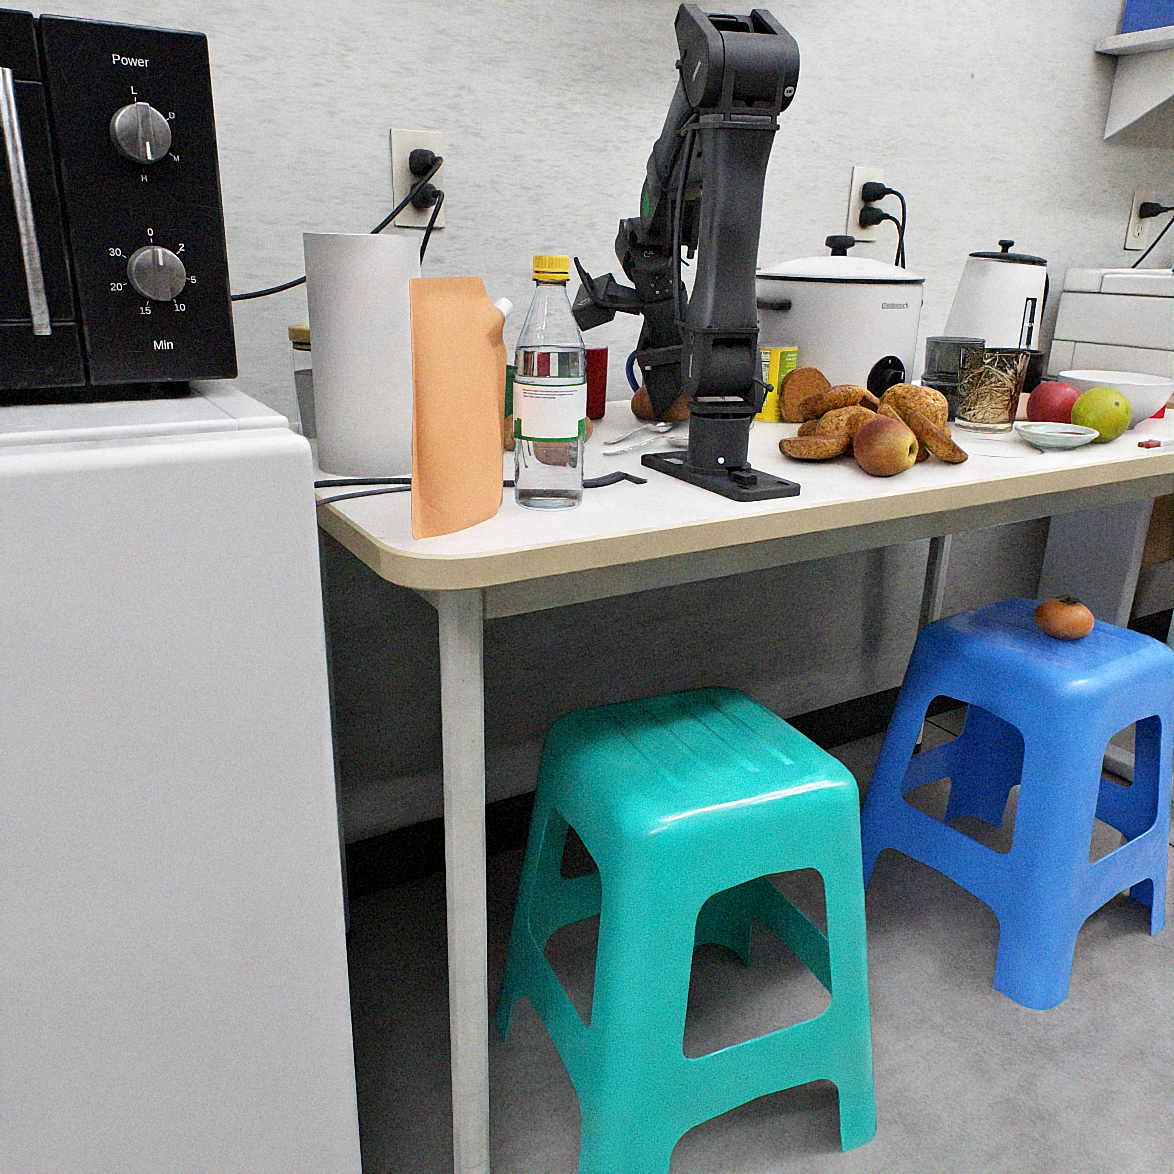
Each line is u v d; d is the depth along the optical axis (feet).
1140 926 4.974
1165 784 4.688
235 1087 2.635
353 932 4.795
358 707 4.742
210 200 2.496
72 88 2.281
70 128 2.302
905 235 5.677
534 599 2.859
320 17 3.788
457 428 2.551
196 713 2.280
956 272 5.980
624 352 4.931
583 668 5.385
